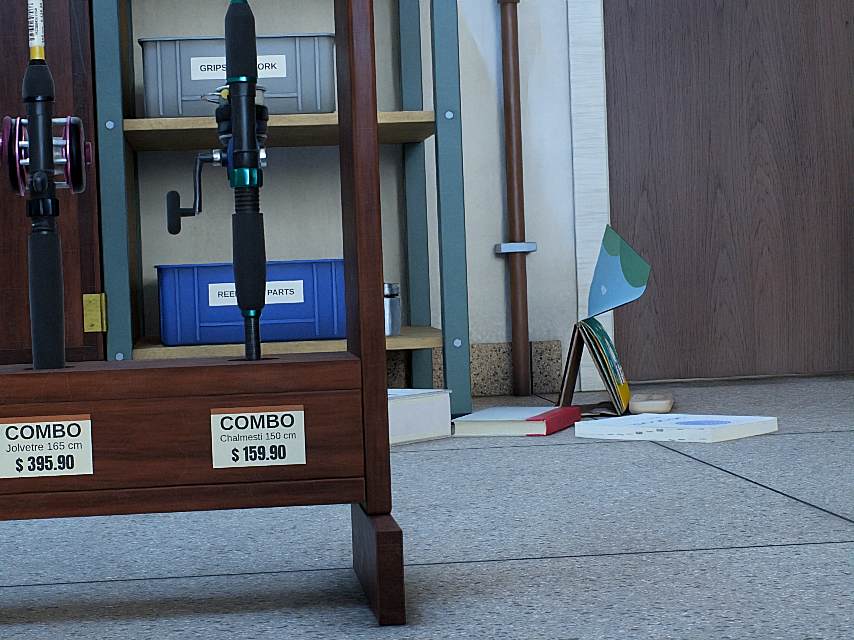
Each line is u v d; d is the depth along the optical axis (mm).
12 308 3030
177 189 3670
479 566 1678
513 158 3670
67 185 1606
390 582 1420
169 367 1478
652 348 3885
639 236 3876
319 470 1493
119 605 1549
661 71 3871
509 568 1662
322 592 1575
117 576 1696
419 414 2837
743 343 3905
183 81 3114
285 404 1488
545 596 1519
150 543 1893
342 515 2049
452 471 2433
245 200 1551
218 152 1624
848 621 1374
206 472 1483
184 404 1480
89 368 1506
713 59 3882
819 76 3906
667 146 3877
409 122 3115
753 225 3900
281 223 3692
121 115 3044
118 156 3045
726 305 3899
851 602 1446
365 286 1492
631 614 1431
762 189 3900
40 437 1469
